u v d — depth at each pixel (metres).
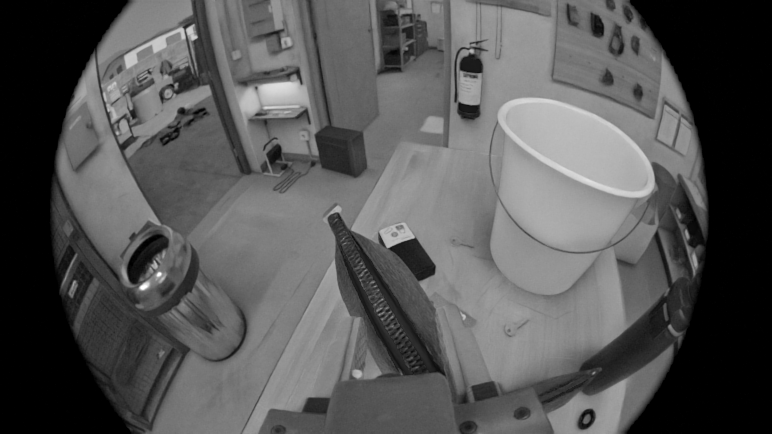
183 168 2.816
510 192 0.369
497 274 0.466
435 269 0.466
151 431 0.703
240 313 1.340
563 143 0.441
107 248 1.026
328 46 1.912
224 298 1.196
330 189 2.171
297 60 1.812
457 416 0.054
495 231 0.462
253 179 2.400
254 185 2.325
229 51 1.671
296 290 1.514
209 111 4.469
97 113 0.784
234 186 2.354
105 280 0.688
